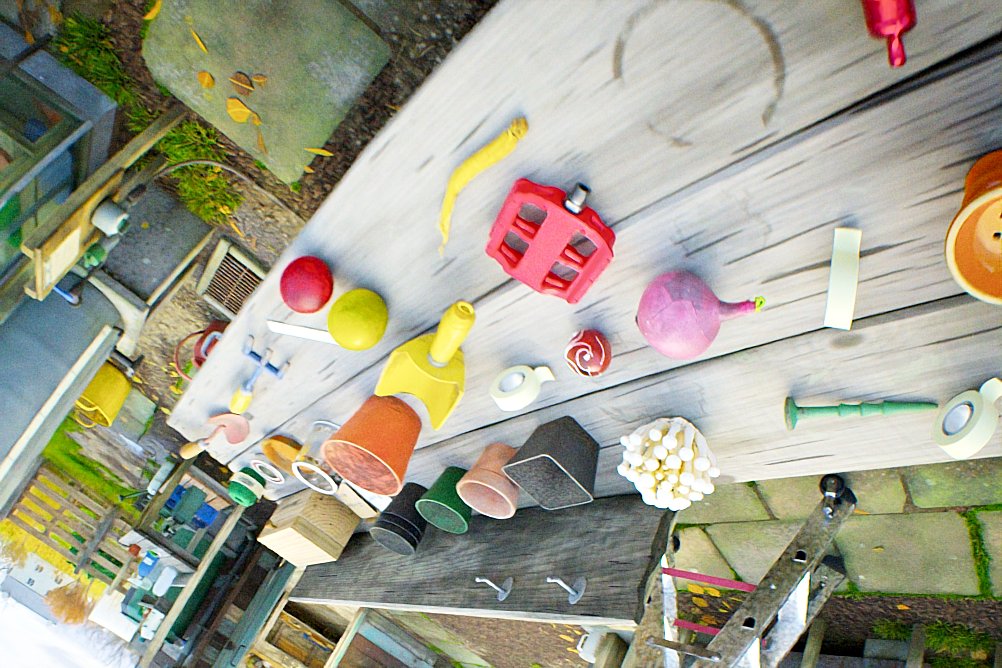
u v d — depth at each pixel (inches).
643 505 28.37
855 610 73.64
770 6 8.66
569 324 21.84
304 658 315.81
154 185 68.85
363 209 21.40
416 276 23.62
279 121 52.02
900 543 57.67
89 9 44.66
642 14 10.37
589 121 13.88
